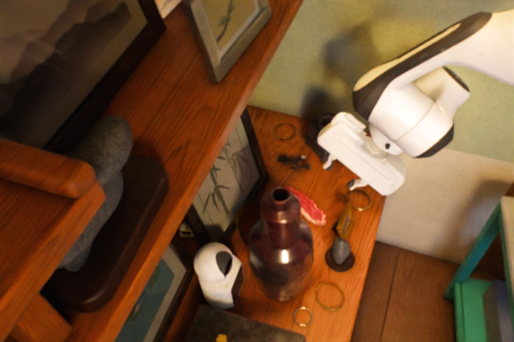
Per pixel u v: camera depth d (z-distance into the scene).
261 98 1.327
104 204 0.476
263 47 0.732
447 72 0.836
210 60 0.654
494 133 1.144
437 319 1.487
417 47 0.742
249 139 1.072
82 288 0.466
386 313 1.503
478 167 1.243
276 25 0.765
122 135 0.471
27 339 0.417
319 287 1.008
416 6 0.972
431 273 1.581
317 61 1.161
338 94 1.217
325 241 1.075
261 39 0.744
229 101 0.661
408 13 0.989
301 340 0.873
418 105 0.788
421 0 0.960
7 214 0.365
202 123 0.636
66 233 0.365
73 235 0.373
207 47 0.641
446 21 0.975
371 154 0.972
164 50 0.737
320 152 1.205
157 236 0.529
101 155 0.452
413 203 1.443
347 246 0.994
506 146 1.161
